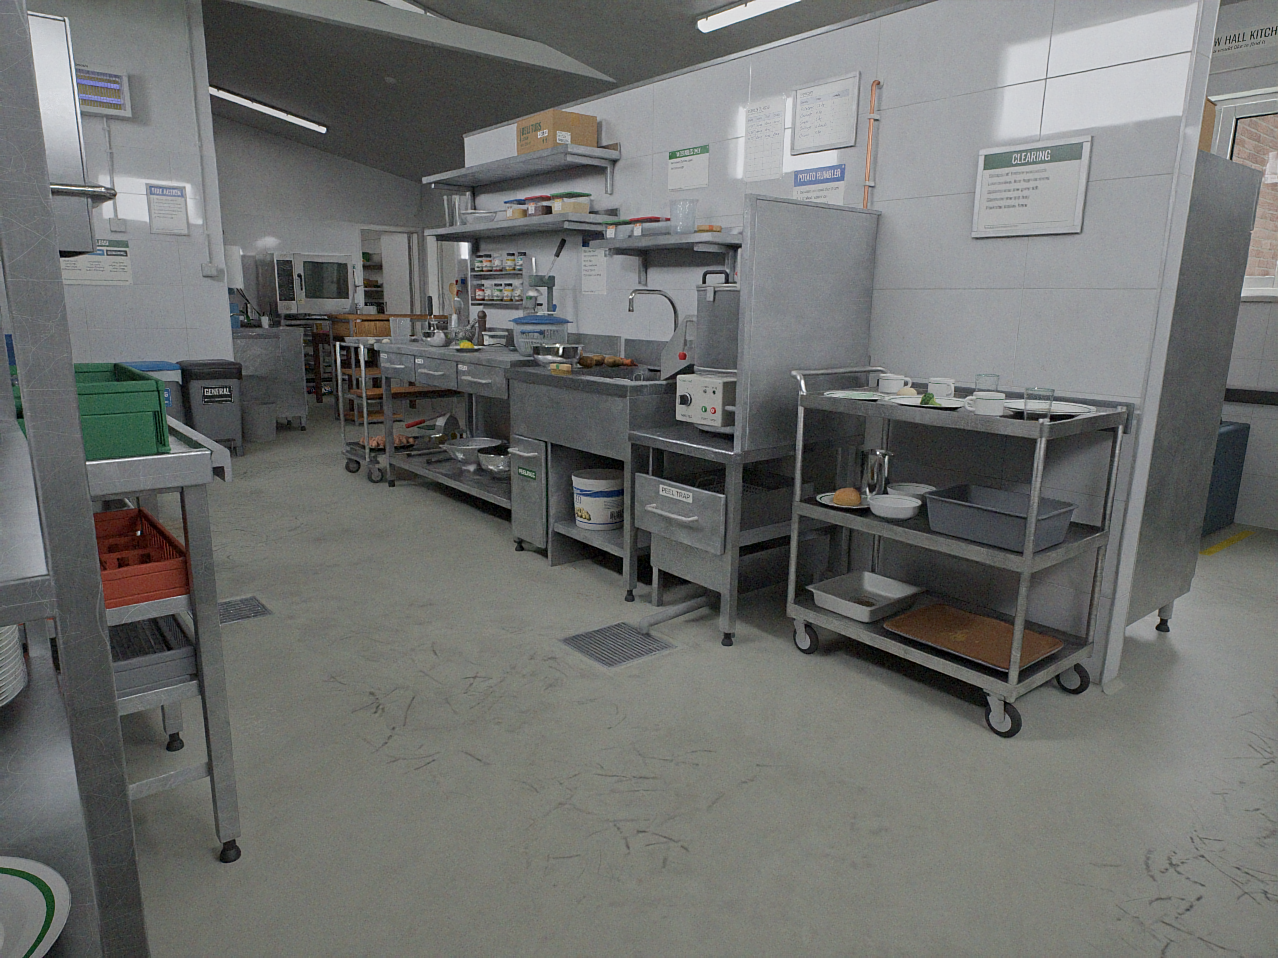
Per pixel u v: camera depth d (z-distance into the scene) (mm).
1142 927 1581
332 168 10708
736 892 1657
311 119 9264
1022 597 2148
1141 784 2057
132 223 5686
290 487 5087
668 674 2624
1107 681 2563
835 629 2638
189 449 1637
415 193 11452
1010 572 2724
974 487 2573
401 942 1514
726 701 2450
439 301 11799
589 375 3669
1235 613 3231
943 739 2255
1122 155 2316
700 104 3535
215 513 4456
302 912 1584
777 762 2129
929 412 2286
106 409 1470
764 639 2907
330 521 4335
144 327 5839
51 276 541
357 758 2115
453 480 4433
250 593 3277
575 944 1516
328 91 8183
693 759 2136
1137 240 2314
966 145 2658
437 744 2188
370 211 11109
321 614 3070
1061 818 1915
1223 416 4499
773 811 1923
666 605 3218
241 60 7725
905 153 2826
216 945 1500
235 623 2976
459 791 1981
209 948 1493
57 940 746
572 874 1701
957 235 2719
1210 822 1909
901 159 2841
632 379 3824
